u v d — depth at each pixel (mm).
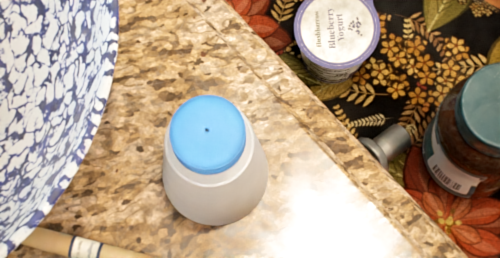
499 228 995
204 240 695
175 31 726
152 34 725
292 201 700
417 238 700
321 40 958
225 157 596
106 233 696
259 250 693
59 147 618
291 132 710
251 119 712
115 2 602
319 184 702
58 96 648
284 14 1042
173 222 698
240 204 668
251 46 731
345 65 953
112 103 715
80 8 640
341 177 703
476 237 993
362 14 963
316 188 702
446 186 977
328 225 696
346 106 1022
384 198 707
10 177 648
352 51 955
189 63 721
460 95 863
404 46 1033
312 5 965
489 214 998
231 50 723
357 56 954
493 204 1000
